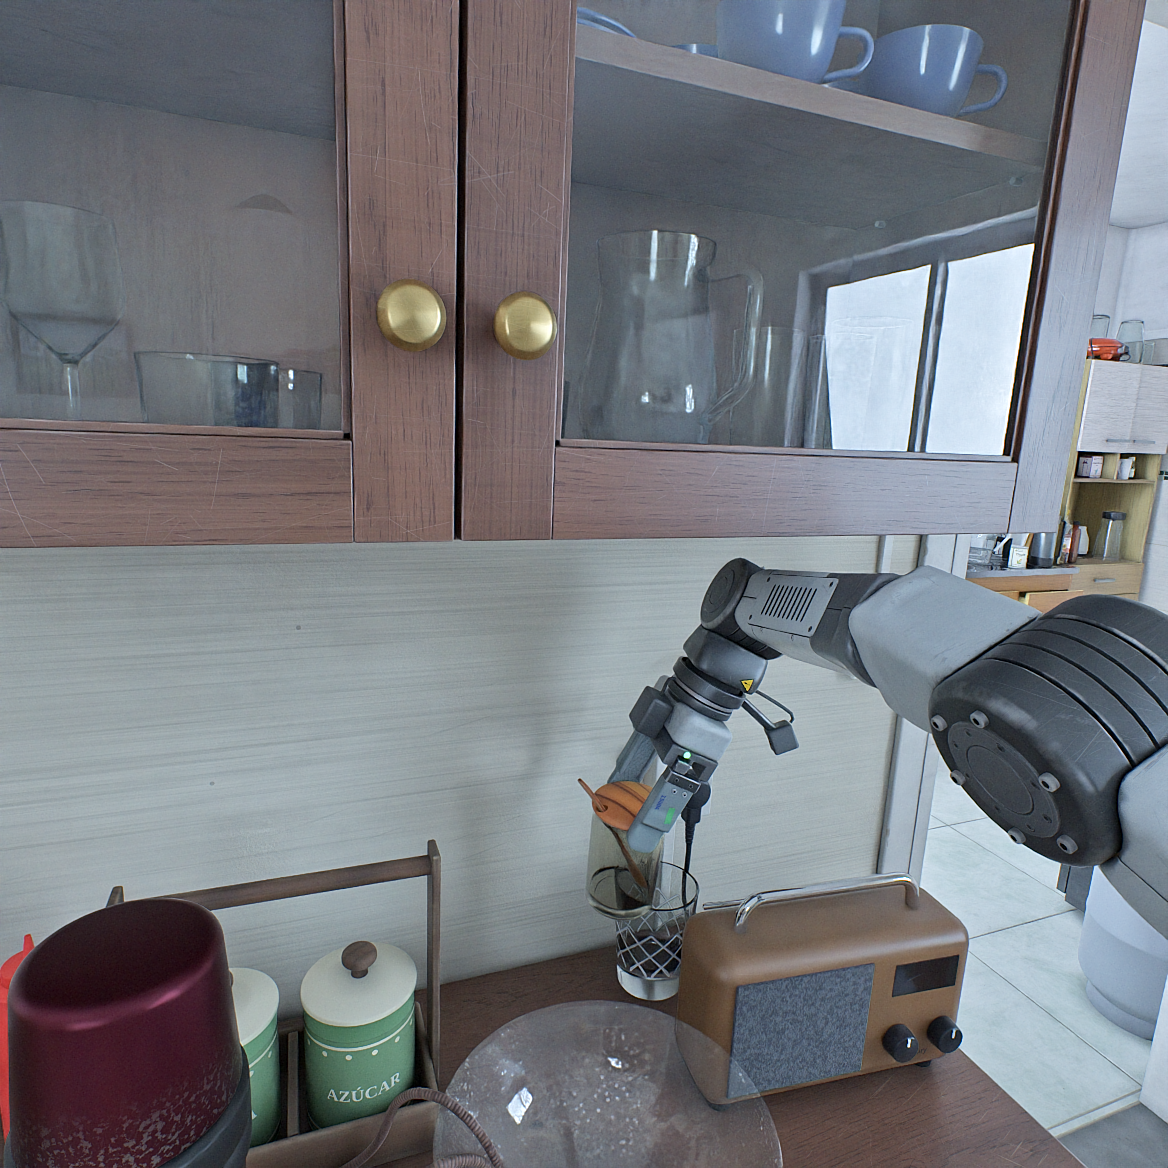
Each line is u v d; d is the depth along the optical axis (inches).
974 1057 70.85
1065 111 20.94
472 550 28.56
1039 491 23.32
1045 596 139.26
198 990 13.64
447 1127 24.92
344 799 28.68
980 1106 26.59
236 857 27.63
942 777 129.89
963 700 13.79
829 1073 26.09
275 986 24.03
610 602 31.12
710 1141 24.83
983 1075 27.90
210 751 26.56
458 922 31.54
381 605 27.73
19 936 25.52
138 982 13.18
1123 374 143.04
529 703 30.71
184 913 15.03
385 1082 23.78
